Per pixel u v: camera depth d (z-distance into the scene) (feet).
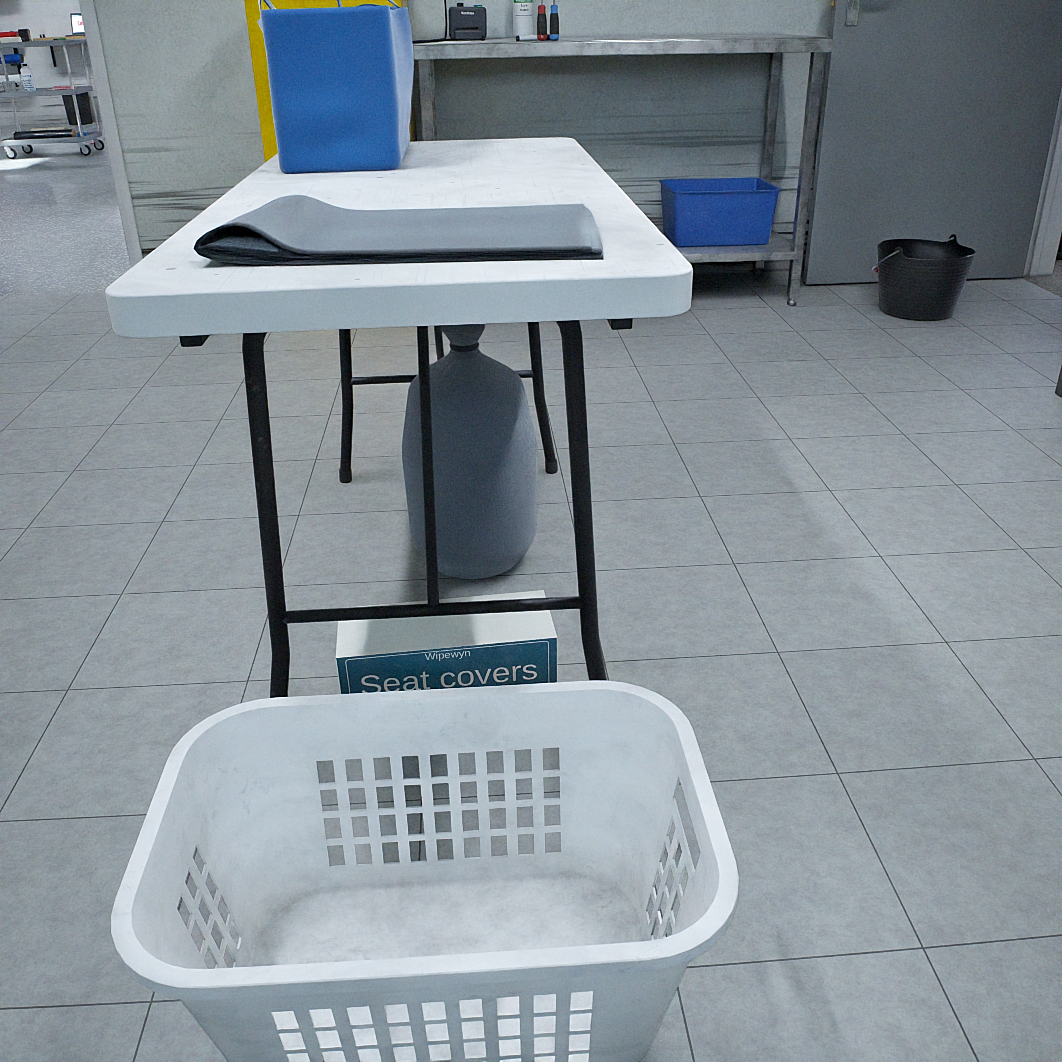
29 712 5.063
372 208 4.403
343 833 3.898
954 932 3.750
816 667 5.292
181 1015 3.497
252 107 11.766
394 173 5.355
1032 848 4.115
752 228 11.504
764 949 3.708
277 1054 2.974
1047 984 3.531
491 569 6.044
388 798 4.473
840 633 5.572
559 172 5.263
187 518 7.001
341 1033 2.918
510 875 4.019
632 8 11.525
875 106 11.426
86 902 3.958
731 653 5.423
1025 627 5.582
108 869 4.114
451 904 3.915
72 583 6.223
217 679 5.297
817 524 6.741
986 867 4.032
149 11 11.190
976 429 8.185
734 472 7.513
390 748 3.777
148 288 3.193
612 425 8.396
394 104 5.309
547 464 7.512
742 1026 3.424
